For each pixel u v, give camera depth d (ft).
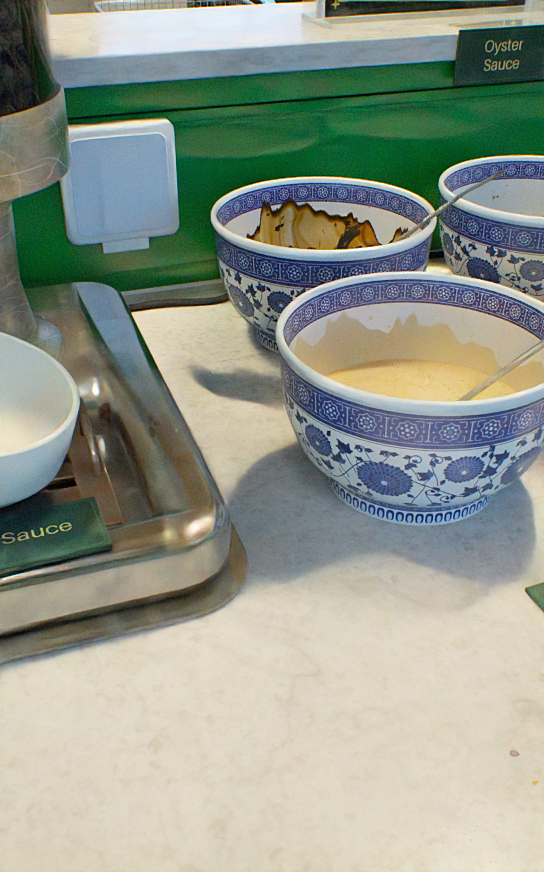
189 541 1.521
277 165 2.638
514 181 2.732
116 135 2.386
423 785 1.280
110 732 1.358
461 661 1.475
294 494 1.856
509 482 1.687
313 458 1.735
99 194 2.445
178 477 1.649
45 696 1.415
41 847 1.201
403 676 1.448
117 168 2.425
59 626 1.527
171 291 2.707
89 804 1.255
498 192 2.741
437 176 2.822
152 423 1.804
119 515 1.561
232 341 2.432
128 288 2.682
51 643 1.494
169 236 2.642
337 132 2.646
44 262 2.562
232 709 1.393
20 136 1.632
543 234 2.272
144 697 1.413
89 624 1.531
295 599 1.597
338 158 2.687
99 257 2.606
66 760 1.316
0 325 1.899
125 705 1.400
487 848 1.199
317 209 2.567
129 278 2.668
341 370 1.998
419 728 1.363
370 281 1.958
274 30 2.618
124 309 2.265
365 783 1.283
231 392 2.204
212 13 2.889
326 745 1.337
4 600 1.444
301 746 1.336
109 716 1.383
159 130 2.415
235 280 2.232
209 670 1.459
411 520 1.756
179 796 1.266
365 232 2.559
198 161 2.558
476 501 1.762
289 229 2.580
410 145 2.740
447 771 1.299
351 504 1.808
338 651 1.493
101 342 2.100
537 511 1.807
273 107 2.548
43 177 1.710
